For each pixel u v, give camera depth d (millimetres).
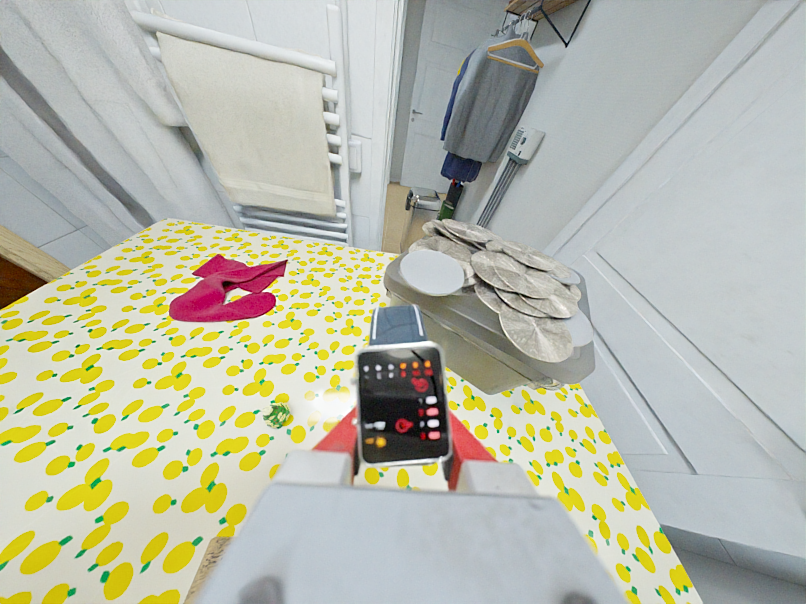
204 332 370
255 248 549
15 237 634
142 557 203
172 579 198
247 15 404
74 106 444
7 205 620
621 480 330
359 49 437
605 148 872
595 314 664
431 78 2482
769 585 381
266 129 461
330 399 334
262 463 267
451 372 407
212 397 306
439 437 61
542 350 230
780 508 315
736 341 388
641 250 570
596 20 982
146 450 255
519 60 1309
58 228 727
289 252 564
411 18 2216
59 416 260
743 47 452
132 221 673
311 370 360
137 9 353
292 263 536
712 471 386
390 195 3119
